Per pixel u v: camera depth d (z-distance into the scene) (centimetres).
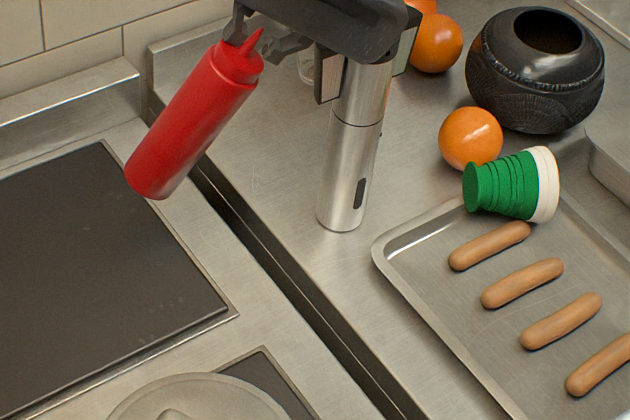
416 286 121.6
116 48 132.9
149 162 103.7
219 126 101.0
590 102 134.4
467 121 129.5
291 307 119.7
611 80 148.6
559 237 128.5
